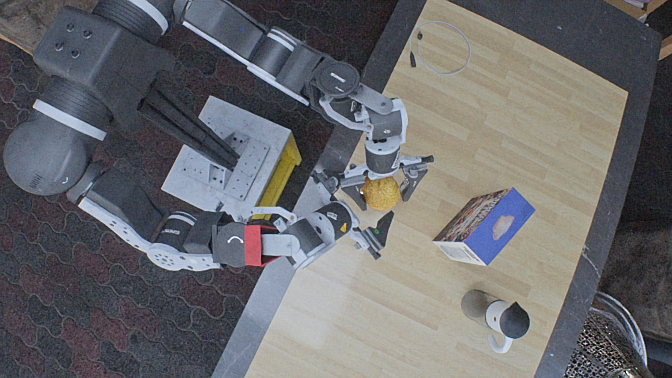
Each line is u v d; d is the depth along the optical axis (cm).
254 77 173.6
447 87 86.9
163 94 63.7
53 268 157.8
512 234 61.5
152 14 48.3
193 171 116.6
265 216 149.0
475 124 85.5
